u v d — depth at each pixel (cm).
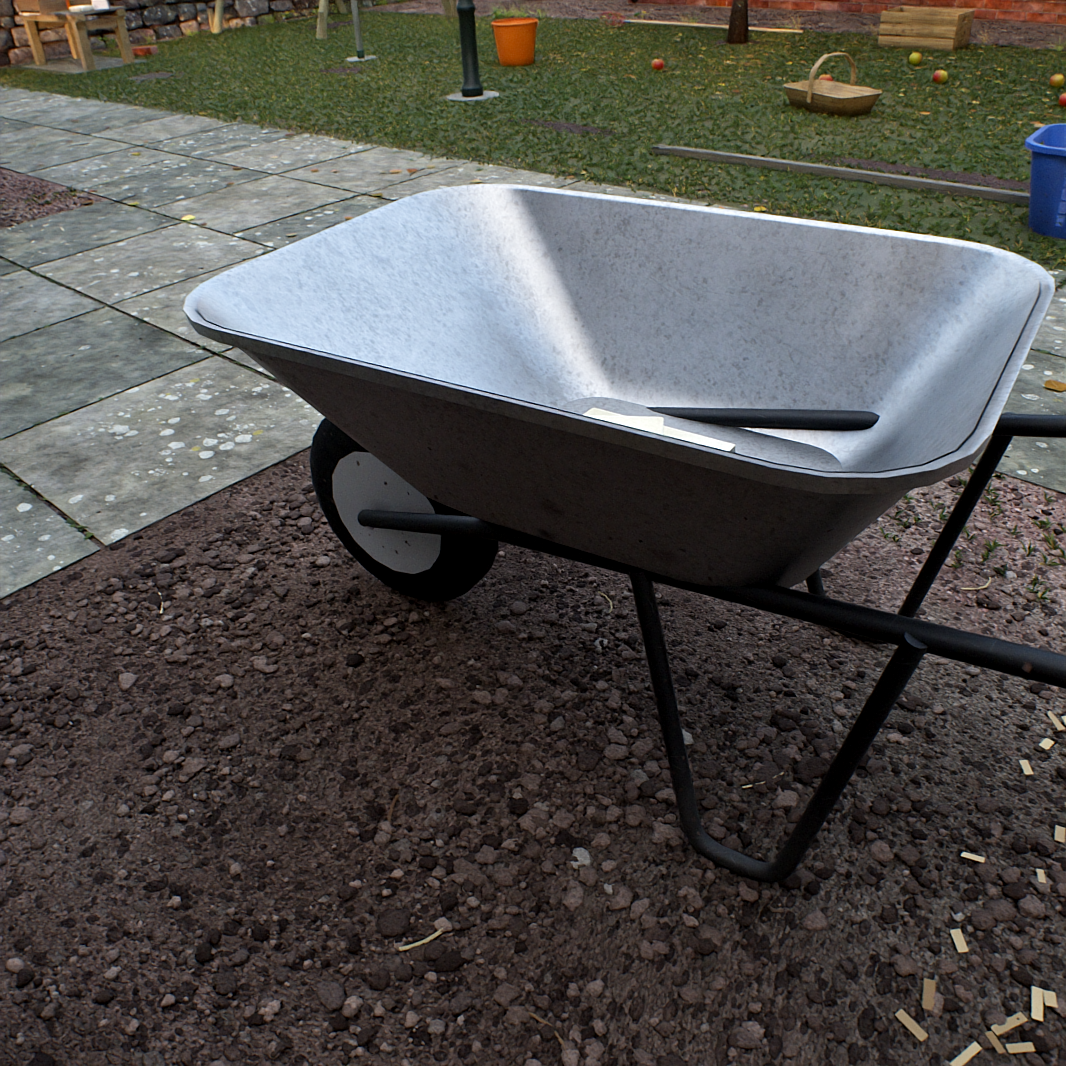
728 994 94.2
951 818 110.3
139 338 247.5
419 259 129.8
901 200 314.1
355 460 137.1
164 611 150.7
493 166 383.2
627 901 103.2
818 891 103.1
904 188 329.7
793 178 346.2
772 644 137.3
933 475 67.7
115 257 308.5
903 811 111.3
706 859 107.1
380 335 119.7
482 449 90.8
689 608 145.0
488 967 98.0
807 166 350.2
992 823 108.9
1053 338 219.9
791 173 353.8
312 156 416.6
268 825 114.8
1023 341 85.3
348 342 116.3
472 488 99.1
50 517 175.4
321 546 163.9
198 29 914.3
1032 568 148.8
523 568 155.8
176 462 190.3
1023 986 92.9
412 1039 92.0
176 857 111.3
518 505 96.9
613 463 80.9
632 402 130.5
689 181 347.6
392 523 129.3
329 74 622.1
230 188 376.8
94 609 152.1
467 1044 91.3
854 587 147.1
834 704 126.7
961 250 107.7
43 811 117.8
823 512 74.0
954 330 107.5
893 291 112.4
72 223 347.2
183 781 120.8
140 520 172.8
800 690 129.3
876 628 80.2
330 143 437.5
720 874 105.9
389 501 137.5
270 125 485.2
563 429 77.8
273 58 696.6
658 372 129.5
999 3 702.5
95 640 145.6
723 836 109.7
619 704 128.2
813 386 119.0
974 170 347.4
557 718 126.5
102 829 115.1
